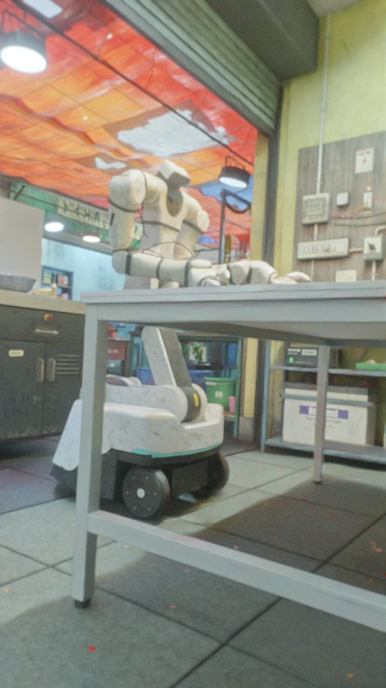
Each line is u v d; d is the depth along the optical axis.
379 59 3.130
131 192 1.837
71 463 1.991
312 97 3.375
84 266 10.421
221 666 0.995
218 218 7.908
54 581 1.315
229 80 3.019
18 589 1.265
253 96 3.259
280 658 1.032
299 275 2.003
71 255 10.137
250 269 2.033
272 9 2.830
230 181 4.475
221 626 1.138
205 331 1.550
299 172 3.402
